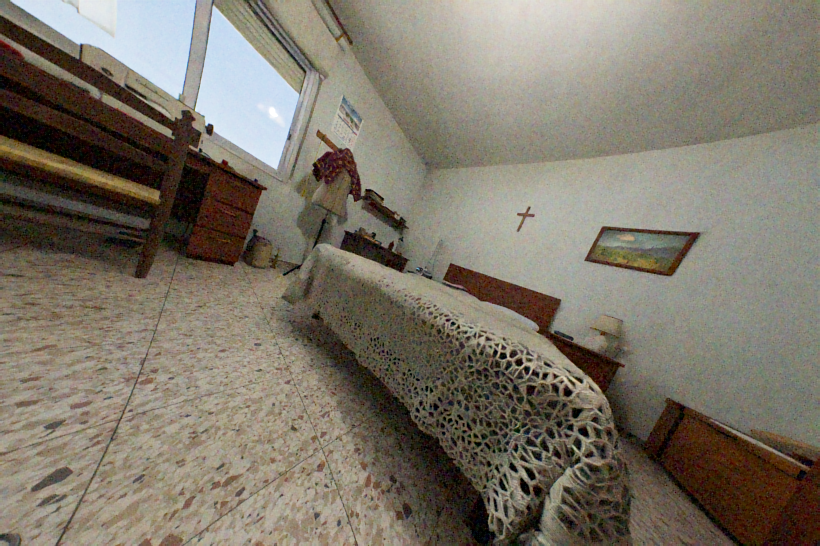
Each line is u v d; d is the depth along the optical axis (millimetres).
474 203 2633
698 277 1432
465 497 552
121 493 359
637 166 1730
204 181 1470
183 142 873
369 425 637
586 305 1730
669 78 1309
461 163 2790
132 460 392
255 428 500
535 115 1756
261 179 1751
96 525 331
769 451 939
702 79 1284
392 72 1935
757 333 1290
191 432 451
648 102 1432
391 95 2188
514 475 332
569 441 309
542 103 1648
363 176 2474
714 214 1457
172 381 539
